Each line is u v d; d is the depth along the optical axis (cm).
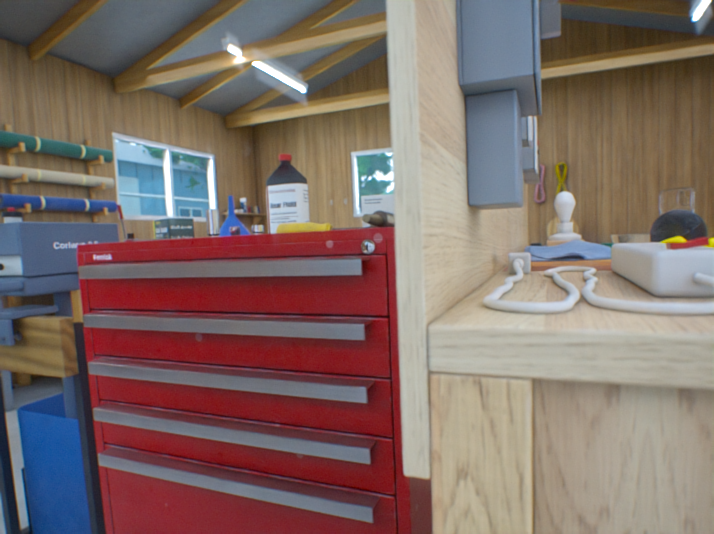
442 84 32.5
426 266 27.9
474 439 27.3
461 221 39.0
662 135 441.9
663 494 25.8
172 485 86.6
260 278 74.5
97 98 394.1
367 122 549.5
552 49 469.2
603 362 24.3
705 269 33.1
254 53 353.8
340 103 497.9
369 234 66.9
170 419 80.8
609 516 27.0
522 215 126.3
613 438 26.5
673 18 413.7
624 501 26.6
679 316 26.9
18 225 120.0
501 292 37.8
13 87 329.9
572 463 27.5
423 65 27.6
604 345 24.2
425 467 28.6
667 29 436.3
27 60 338.9
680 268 33.6
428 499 79.1
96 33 353.6
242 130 586.1
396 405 68.0
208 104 518.8
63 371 120.0
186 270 75.6
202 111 517.3
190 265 75.2
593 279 43.5
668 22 423.0
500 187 40.6
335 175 571.4
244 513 80.8
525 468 26.3
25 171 327.8
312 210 587.8
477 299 37.8
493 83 37.9
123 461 86.0
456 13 37.6
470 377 27.1
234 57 360.7
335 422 72.1
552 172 481.3
